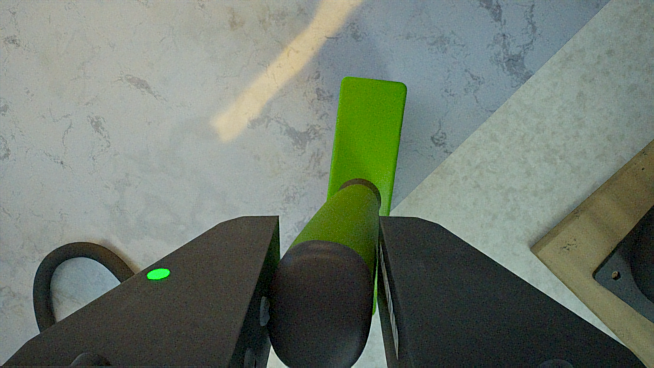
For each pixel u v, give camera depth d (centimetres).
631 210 29.3
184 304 8.6
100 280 36.2
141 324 8.0
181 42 33.1
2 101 35.5
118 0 33.3
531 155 30.9
